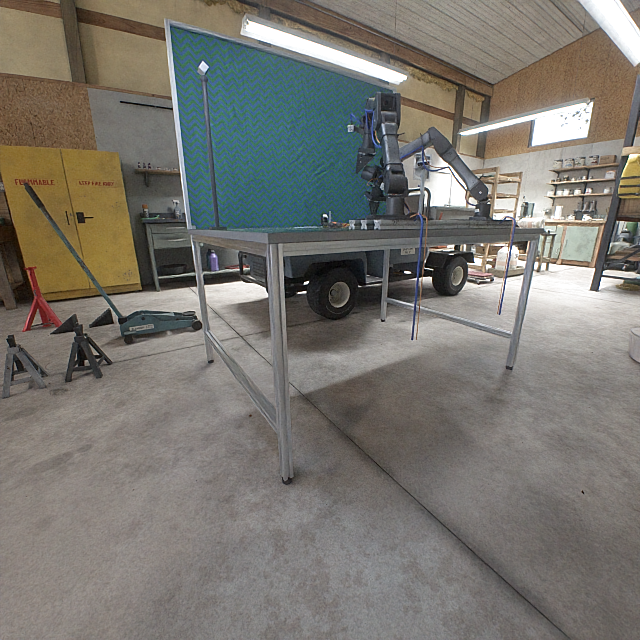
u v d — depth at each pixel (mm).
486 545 767
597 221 5417
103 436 1187
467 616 619
